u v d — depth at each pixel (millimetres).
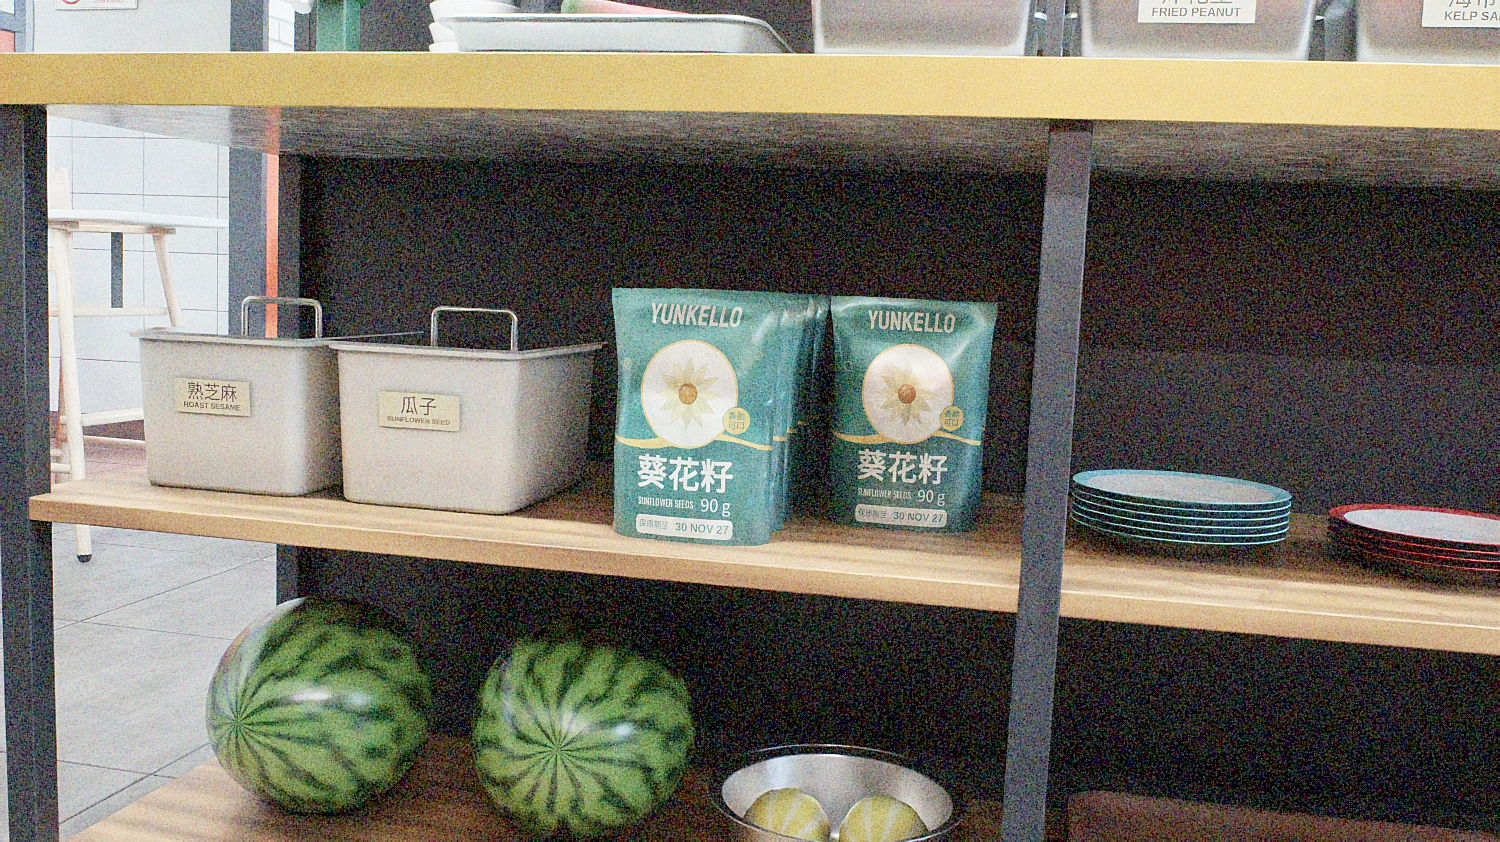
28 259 1097
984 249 1375
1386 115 846
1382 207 1290
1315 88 854
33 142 1093
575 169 1459
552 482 1225
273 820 1293
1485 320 1280
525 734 1183
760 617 1465
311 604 1303
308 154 1484
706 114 971
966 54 919
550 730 1177
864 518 1153
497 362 1108
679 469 1046
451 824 1306
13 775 1145
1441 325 1289
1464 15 842
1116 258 1348
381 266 1519
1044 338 924
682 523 1050
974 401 1137
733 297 1050
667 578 1002
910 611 1429
